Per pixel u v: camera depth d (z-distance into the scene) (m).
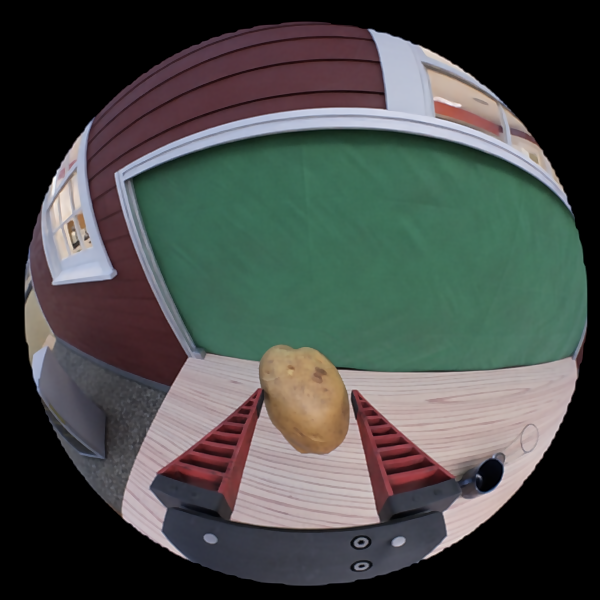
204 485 0.093
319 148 0.290
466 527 0.170
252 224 0.388
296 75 0.334
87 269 0.850
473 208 0.289
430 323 0.451
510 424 0.355
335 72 0.319
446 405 0.459
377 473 0.099
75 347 1.707
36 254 0.872
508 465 0.264
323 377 0.189
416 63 0.233
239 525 0.057
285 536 0.054
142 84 0.279
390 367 0.557
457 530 0.179
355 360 0.568
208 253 0.437
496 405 0.416
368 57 0.267
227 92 0.367
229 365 0.624
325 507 0.316
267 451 0.424
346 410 0.187
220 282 0.479
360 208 0.341
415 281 0.397
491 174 0.242
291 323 0.519
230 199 0.362
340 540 0.051
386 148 0.270
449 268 0.367
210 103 0.385
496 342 0.446
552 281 0.303
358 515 0.293
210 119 0.420
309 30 0.209
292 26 0.191
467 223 0.308
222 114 0.412
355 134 0.268
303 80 0.342
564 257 0.252
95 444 0.884
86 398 1.050
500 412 0.395
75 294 0.998
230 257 0.436
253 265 0.442
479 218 0.296
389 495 0.077
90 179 0.510
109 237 0.679
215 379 0.585
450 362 0.518
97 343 1.344
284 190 0.340
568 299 0.298
